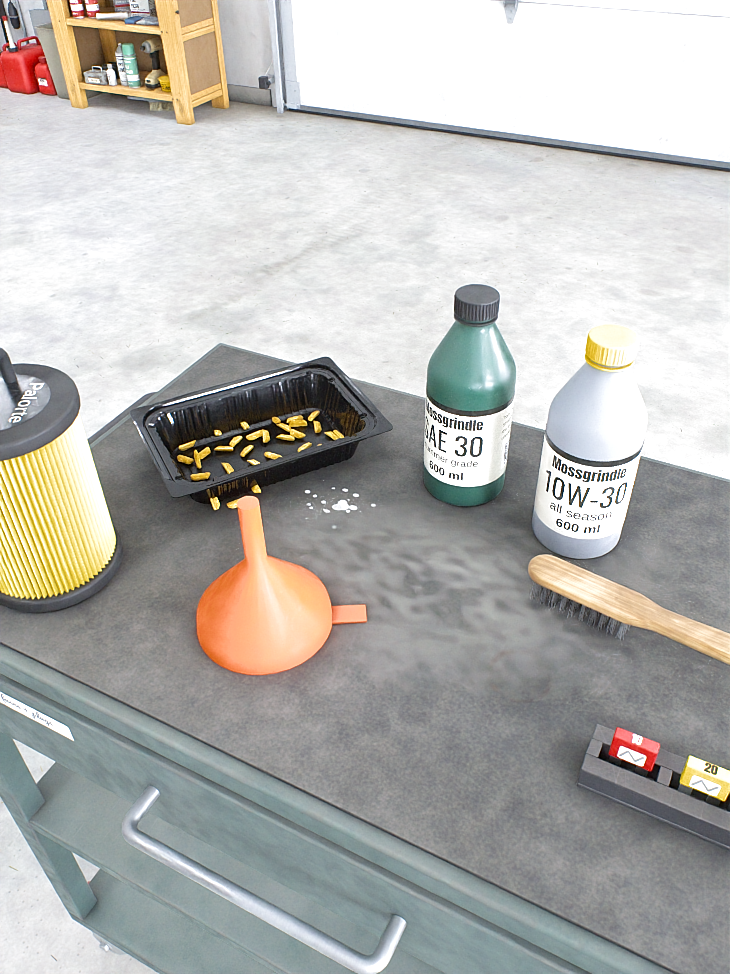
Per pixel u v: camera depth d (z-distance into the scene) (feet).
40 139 13.963
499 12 12.338
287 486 2.695
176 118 14.462
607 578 2.354
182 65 13.824
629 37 11.734
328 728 1.991
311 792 1.863
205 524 2.561
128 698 2.068
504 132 13.334
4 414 2.023
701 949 1.596
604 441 2.125
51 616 2.282
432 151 13.127
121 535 2.529
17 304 9.354
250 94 15.249
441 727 1.987
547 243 10.363
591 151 12.890
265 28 14.400
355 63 13.830
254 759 1.930
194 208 11.468
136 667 2.142
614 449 2.140
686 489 2.647
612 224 10.781
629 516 2.554
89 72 14.858
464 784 1.872
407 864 1.754
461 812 1.820
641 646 2.165
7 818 4.606
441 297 9.298
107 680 2.112
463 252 10.203
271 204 11.530
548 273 9.714
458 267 9.882
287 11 13.852
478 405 2.339
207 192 11.928
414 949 1.976
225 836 2.129
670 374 7.985
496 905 1.681
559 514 2.326
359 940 2.727
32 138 14.013
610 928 1.629
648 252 10.107
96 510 2.272
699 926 1.629
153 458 2.568
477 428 2.390
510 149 13.133
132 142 13.750
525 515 2.566
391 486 2.686
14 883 4.327
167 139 13.839
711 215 10.950
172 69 13.919
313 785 1.876
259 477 2.628
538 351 8.359
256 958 2.719
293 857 1.994
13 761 2.895
